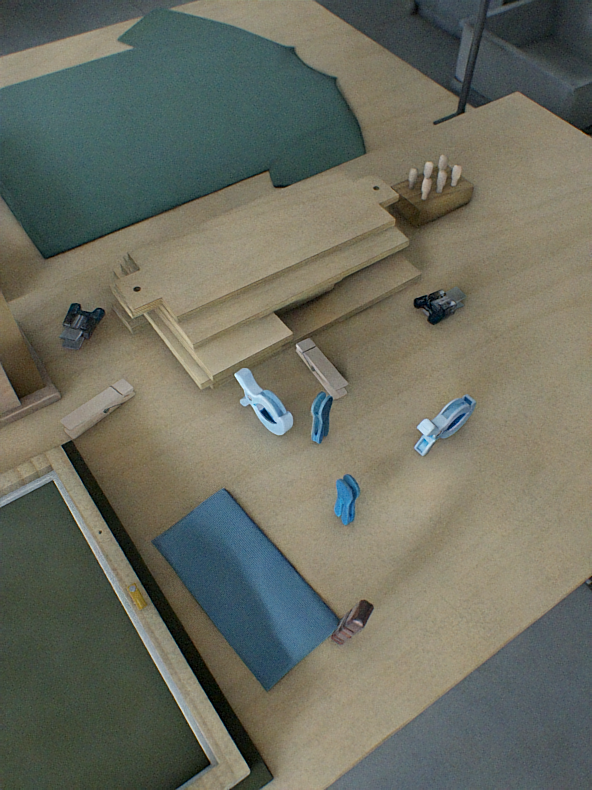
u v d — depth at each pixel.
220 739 0.611
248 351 0.863
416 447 0.818
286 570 0.729
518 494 0.790
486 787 1.410
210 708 0.626
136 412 0.849
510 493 0.791
